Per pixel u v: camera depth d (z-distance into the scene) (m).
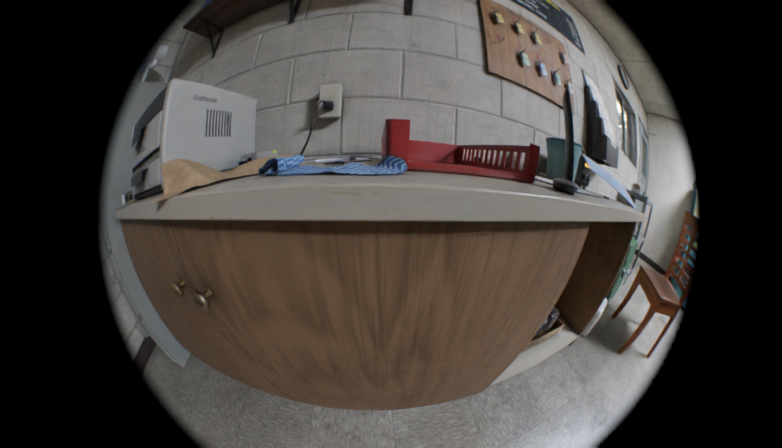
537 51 0.458
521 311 0.247
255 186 0.124
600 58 0.388
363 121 0.570
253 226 0.152
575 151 0.411
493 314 0.235
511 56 0.482
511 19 0.392
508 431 0.277
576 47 0.408
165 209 0.104
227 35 0.276
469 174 0.241
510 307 0.236
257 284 0.176
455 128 0.610
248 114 0.386
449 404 0.464
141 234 0.111
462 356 0.274
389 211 0.141
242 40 0.330
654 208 0.803
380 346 0.231
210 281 0.168
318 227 0.160
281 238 0.159
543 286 0.233
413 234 0.172
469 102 0.574
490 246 0.187
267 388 0.321
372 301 0.196
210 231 0.145
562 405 0.270
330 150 0.592
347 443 0.288
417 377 0.289
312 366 0.248
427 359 0.260
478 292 0.211
